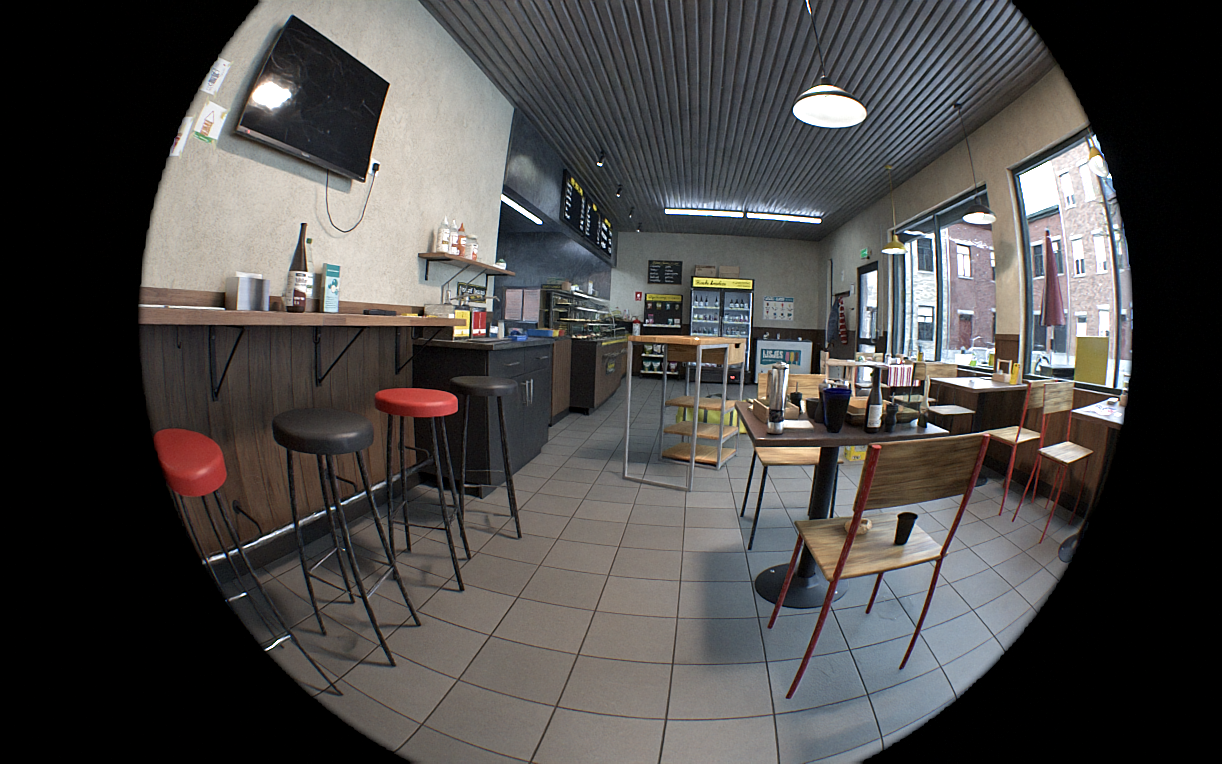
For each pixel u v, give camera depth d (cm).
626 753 65.6
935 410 308.2
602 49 277.4
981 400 253.2
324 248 168.9
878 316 581.6
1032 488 192.7
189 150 63.6
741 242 941.5
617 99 361.9
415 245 251.1
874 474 86.5
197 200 79.9
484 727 68.5
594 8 226.4
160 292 61.9
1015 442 180.6
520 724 74.1
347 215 183.1
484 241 349.8
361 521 183.8
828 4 189.8
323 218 165.1
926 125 312.4
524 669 103.0
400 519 199.2
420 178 246.5
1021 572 103.6
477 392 195.5
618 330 657.5
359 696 58.9
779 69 283.7
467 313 272.1
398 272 235.4
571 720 79.9
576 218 600.6
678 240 956.1
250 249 119.0
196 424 83.8
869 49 227.3
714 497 278.3
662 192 655.0
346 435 92.1
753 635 126.6
